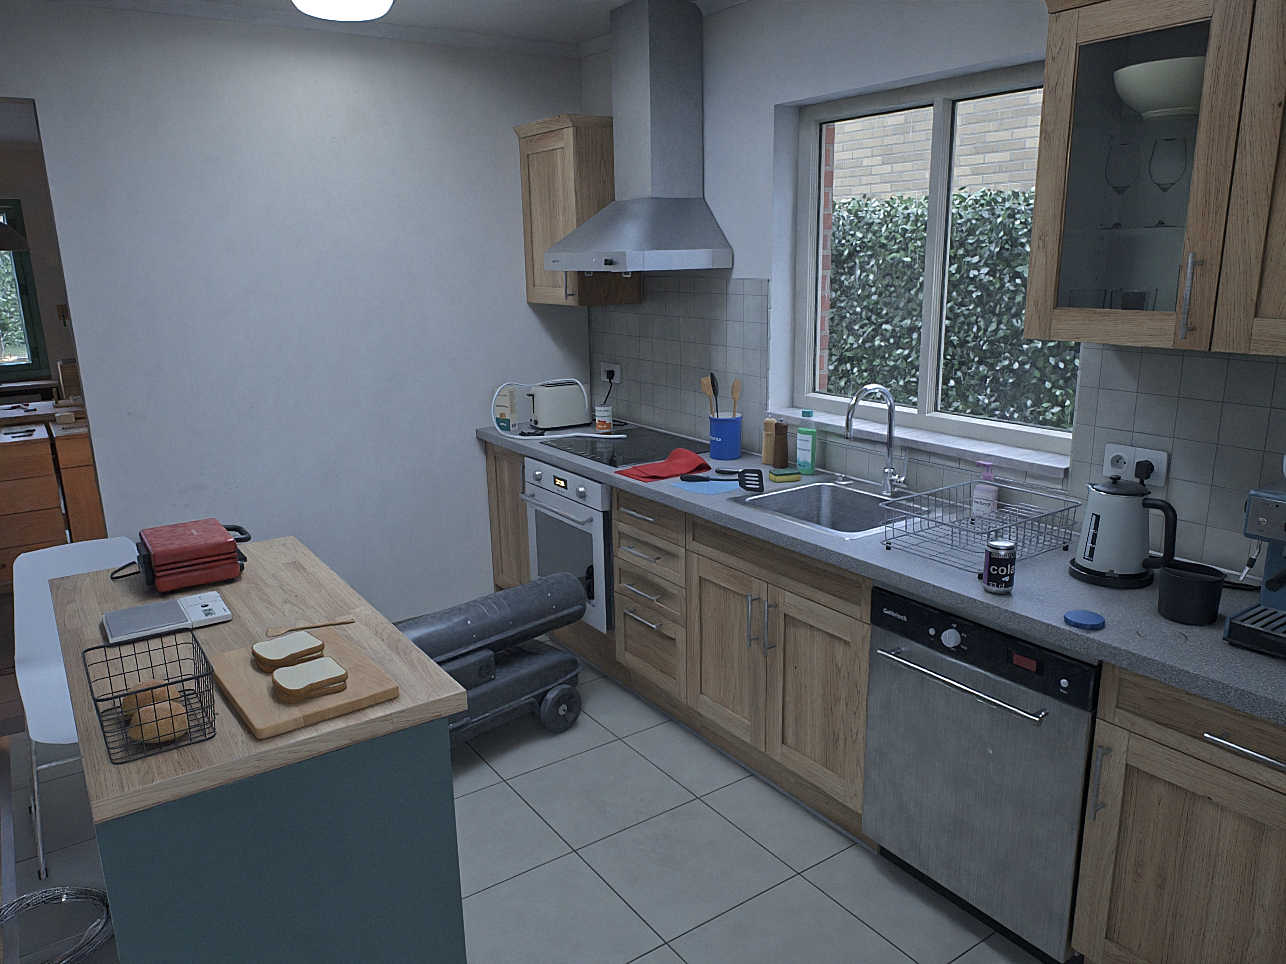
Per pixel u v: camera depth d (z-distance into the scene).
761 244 3.369
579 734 3.307
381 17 3.528
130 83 3.216
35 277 7.231
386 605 4.126
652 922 2.376
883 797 2.453
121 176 3.253
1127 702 1.867
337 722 1.584
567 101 4.154
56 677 2.816
